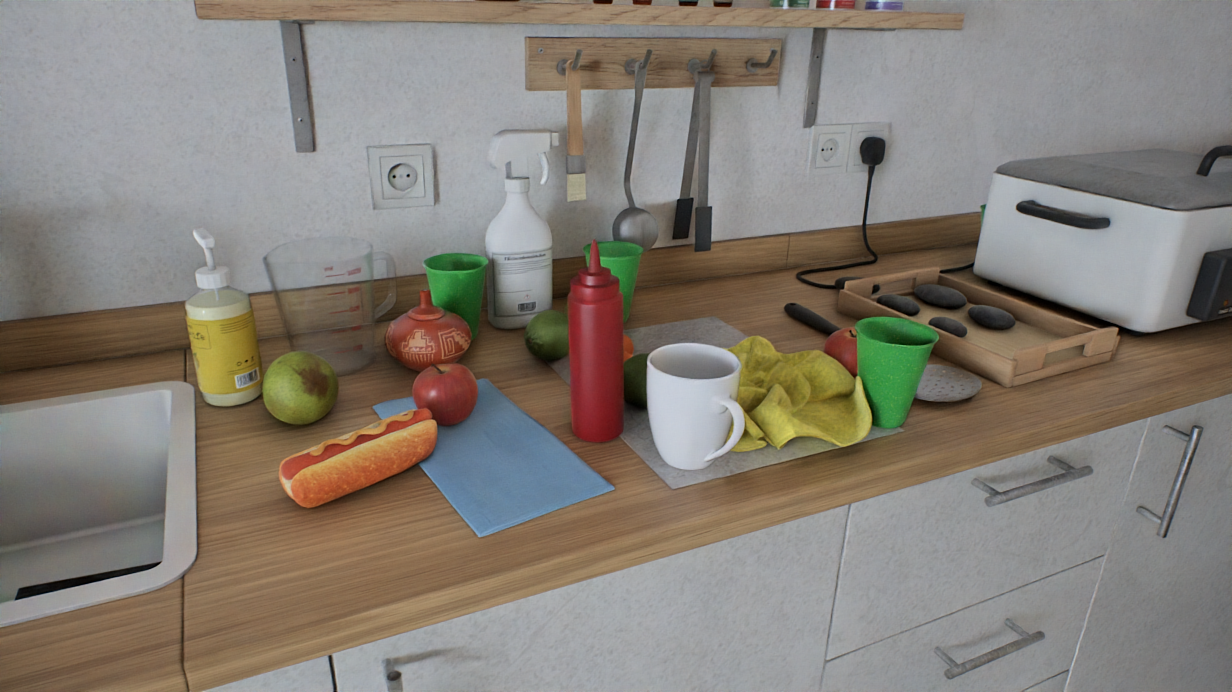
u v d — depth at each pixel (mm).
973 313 1159
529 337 997
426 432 771
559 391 949
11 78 884
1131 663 1310
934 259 1498
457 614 634
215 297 882
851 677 975
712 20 997
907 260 1488
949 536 958
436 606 622
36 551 910
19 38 874
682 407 745
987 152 1563
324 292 1094
